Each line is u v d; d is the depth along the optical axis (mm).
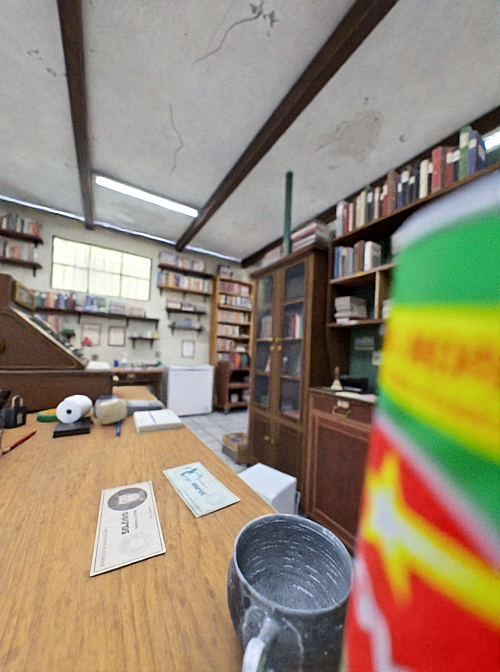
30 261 3406
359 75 1758
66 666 165
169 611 202
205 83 1854
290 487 1555
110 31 1571
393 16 1447
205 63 1725
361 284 1799
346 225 1727
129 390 1221
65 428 582
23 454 474
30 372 736
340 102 1951
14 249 3343
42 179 3019
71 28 1446
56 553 253
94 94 1970
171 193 3184
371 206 1578
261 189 3031
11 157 2681
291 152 2455
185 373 4182
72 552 255
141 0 1425
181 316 4752
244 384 4716
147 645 178
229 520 314
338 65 1573
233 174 2657
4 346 708
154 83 1869
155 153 2541
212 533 290
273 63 1707
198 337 4926
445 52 1606
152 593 216
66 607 202
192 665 168
